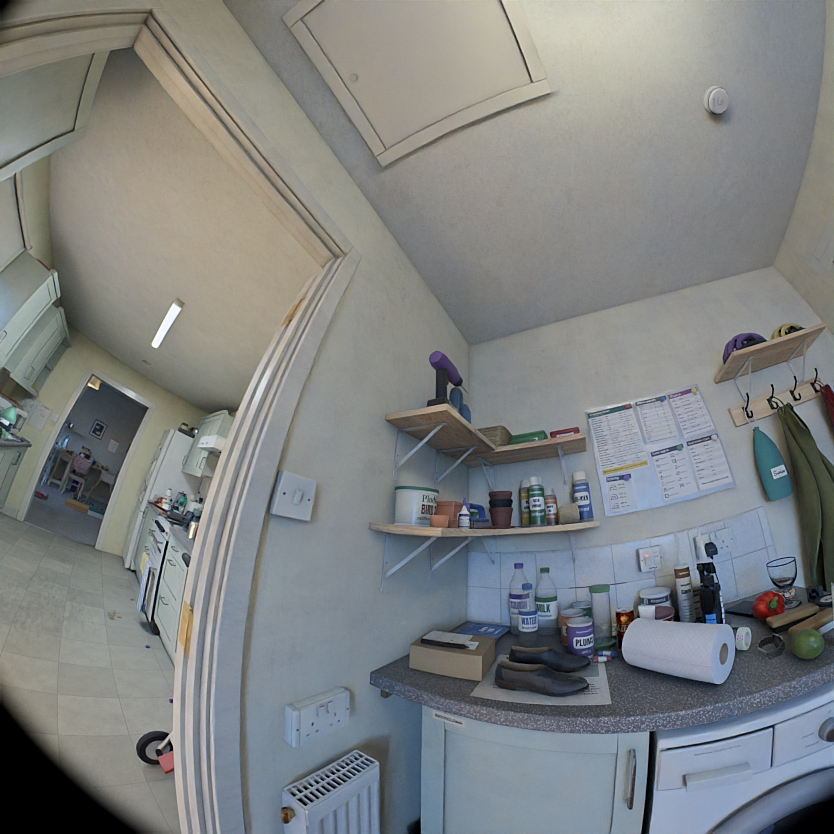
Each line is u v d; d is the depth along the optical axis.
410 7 0.415
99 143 0.427
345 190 0.830
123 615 0.616
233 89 0.387
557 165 0.833
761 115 0.471
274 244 1.087
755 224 0.846
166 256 1.035
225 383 2.290
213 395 2.580
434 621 0.660
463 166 0.858
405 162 0.842
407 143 0.773
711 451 0.792
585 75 0.562
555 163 0.827
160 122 0.503
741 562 0.520
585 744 0.183
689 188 0.807
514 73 0.583
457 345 1.521
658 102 0.578
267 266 1.188
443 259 1.202
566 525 0.753
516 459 1.122
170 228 0.905
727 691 0.145
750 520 0.580
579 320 1.460
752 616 0.322
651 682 0.260
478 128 0.744
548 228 1.053
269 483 0.391
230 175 0.780
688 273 1.158
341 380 0.659
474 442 0.924
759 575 0.457
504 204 0.978
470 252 1.170
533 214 1.006
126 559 1.213
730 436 0.782
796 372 0.718
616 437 1.021
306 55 0.494
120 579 0.965
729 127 0.561
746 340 0.829
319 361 0.604
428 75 0.594
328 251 0.744
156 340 1.620
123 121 0.420
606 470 0.966
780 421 0.684
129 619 0.625
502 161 0.838
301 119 0.638
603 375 1.215
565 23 0.437
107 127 0.397
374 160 0.828
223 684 0.151
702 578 0.415
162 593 0.828
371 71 0.569
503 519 0.923
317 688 0.271
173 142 0.590
